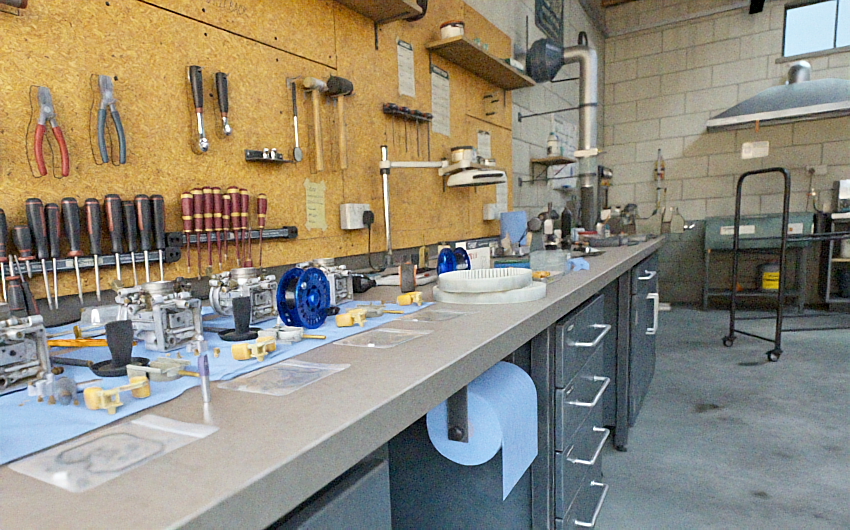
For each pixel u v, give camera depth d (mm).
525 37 3873
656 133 6227
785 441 2511
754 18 5614
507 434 980
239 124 1562
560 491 1348
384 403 520
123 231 1244
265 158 1591
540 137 4285
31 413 552
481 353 732
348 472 618
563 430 1324
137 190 1295
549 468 1316
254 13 1595
